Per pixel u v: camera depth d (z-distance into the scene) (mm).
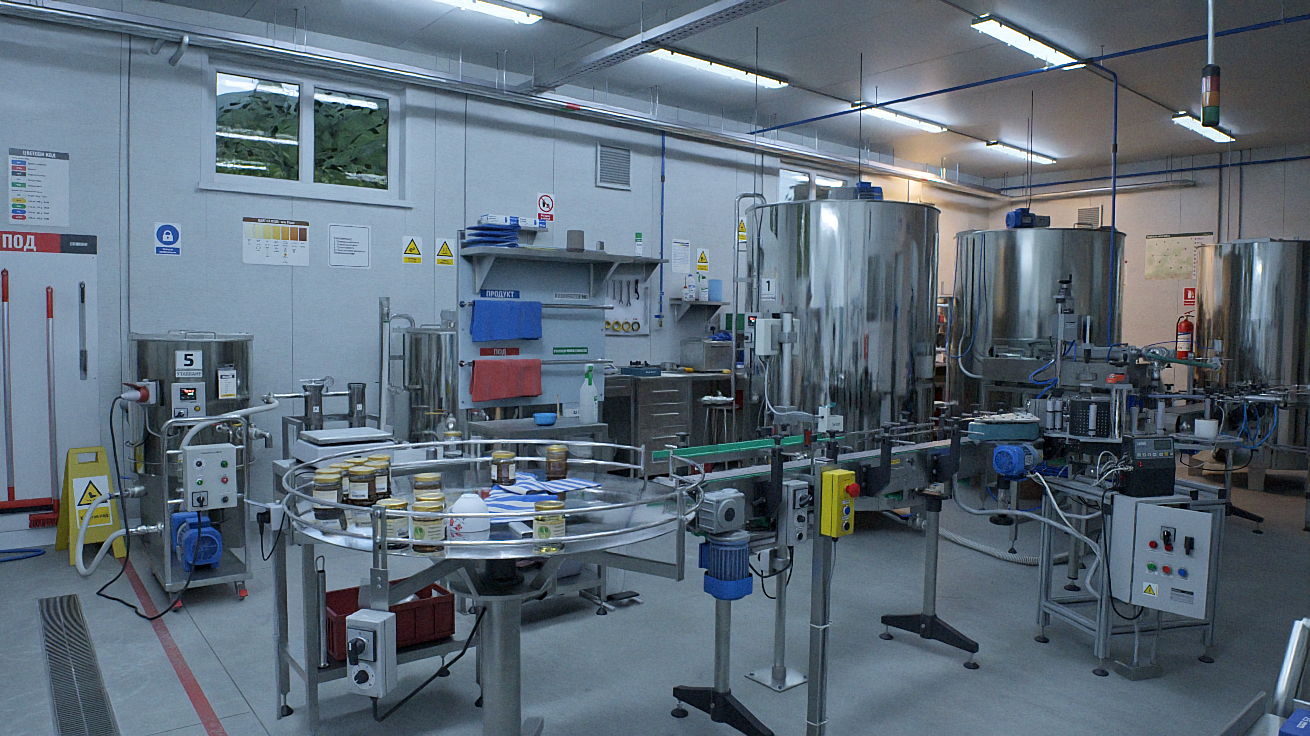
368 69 5268
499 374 3733
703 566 2484
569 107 6215
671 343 7531
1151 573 2924
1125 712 2817
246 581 4138
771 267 5316
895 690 3017
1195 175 8831
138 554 4541
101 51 4716
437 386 5386
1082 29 5188
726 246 7890
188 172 5051
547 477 2514
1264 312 6693
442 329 5576
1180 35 5206
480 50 5877
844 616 3799
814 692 2409
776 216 5271
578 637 3509
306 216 5513
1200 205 8804
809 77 6432
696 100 7175
